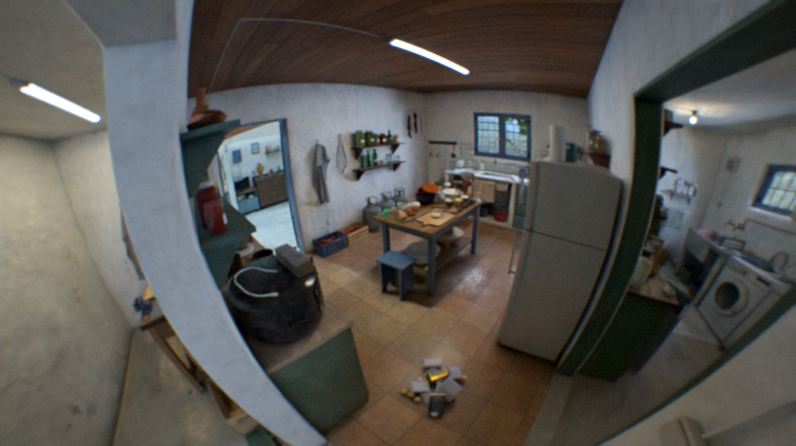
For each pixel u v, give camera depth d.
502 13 0.889
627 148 0.747
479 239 3.641
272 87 2.460
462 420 1.097
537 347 1.432
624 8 0.330
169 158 0.335
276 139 6.050
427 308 2.291
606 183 0.875
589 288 1.072
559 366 1.212
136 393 0.697
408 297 2.479
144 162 0.280
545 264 1.286
